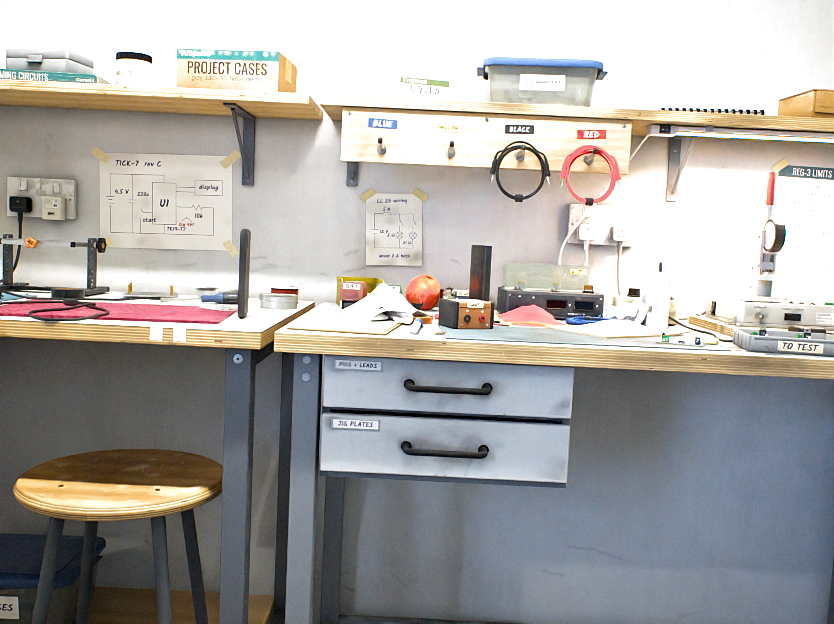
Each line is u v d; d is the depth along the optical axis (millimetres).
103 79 1648
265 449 1860
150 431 1859
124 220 1814
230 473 1261
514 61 1587
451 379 1247
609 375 1836
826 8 1757
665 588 1880
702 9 1760
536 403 1249
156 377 1847
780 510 1860
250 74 1603
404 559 1880
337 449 1259
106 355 1844
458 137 1580
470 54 1774
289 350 1212
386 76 1780
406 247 1809
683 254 1809
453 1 1764
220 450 1861
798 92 1774
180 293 1829
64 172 1807
